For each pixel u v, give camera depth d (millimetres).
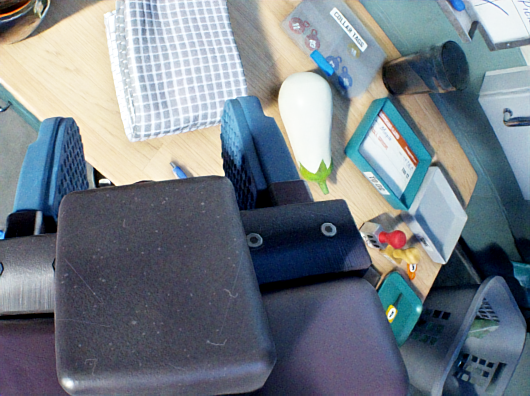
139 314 51
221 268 57
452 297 877
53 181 99
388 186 640
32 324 67
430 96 753
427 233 746
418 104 726
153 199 64
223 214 64
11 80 379
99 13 427
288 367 69
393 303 709
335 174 624
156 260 57
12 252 76
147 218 61
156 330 50
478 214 994
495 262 1143
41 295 71
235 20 523
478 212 986
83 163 139
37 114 402
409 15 607
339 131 625
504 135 598
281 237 89
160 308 52
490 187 866
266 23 548
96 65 433
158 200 64
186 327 51
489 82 575
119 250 57
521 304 1258
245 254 60
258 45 544
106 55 438
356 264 86
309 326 75
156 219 61
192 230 61
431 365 795
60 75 411
